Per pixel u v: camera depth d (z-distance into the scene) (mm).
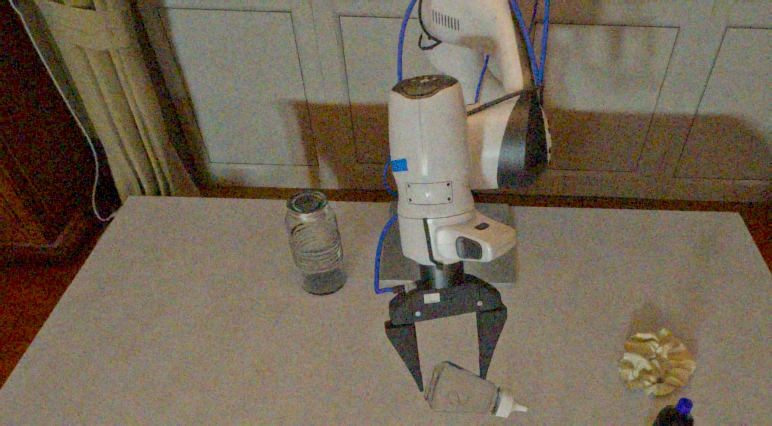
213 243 1393
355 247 1398
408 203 591
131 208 1476
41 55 2108
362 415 1076
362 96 2445
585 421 1081
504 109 621
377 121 2532
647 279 1350
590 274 1356
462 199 591
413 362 692
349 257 1373
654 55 2298
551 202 2775
